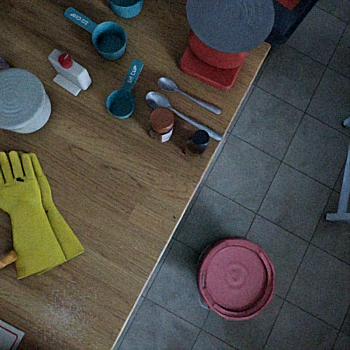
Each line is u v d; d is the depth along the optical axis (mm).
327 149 1669
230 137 1641
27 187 627
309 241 1584
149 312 1478
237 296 1288
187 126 684
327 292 1551
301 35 1764
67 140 661
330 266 1572
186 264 1524
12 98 580
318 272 1563
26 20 696
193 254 1534
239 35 538
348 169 1516
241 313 1258
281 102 1692
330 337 1518
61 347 598
